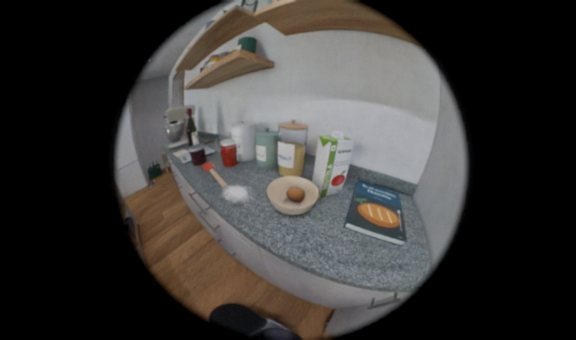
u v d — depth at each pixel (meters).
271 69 0.499
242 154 0.578
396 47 0.206
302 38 0.365
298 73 0.454
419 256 0.147
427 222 0.215
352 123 0.437
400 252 0.182
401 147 0.363
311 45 0.368
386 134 0.382
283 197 0.372
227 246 0.699
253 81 0.572
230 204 0.334
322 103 0.464
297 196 0.336
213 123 0.896
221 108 0.779
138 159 1.176
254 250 0.383
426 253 0.142
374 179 0.453
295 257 0.212
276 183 0.373
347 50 0.317
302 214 0.325
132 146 0.974
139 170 1.194
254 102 0.622
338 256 0.210
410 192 0.375
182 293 0.368
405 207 0.324
